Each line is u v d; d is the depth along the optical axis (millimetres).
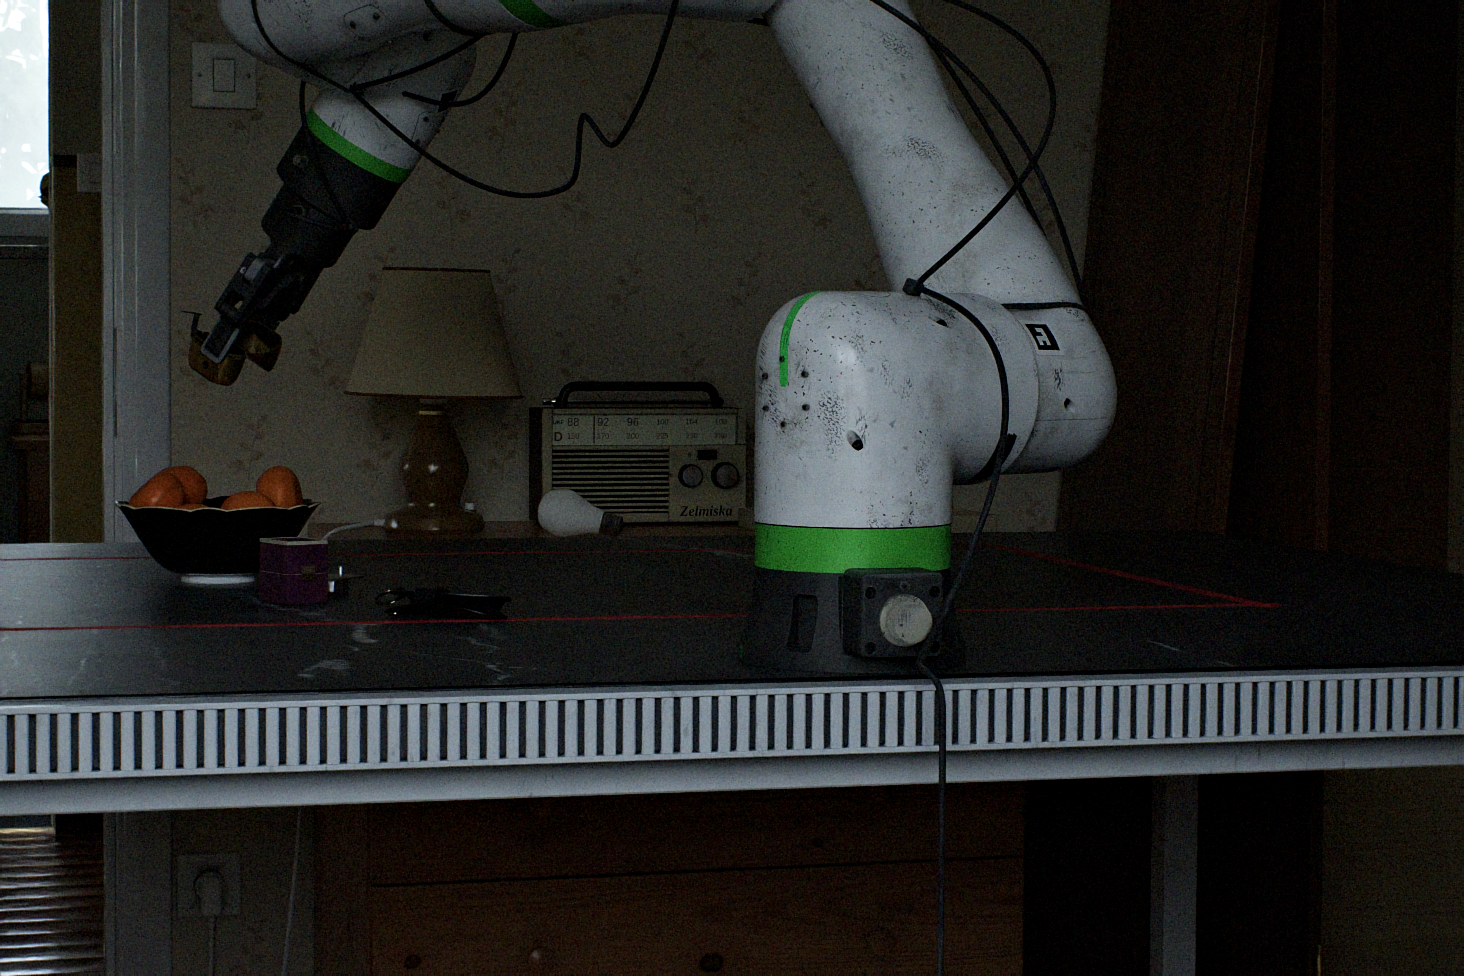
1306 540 3549
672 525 3733
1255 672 2038
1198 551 3105
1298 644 2193
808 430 2000
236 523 2590
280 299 2675
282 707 1847
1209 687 2009
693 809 3448
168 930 3717
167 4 3660
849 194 3932
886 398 1994
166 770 1830
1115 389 2170
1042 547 3146
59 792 1854
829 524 1998
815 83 2267
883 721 1953
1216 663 2064
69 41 6096
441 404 3582
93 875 5699
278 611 2389
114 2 3670
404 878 3358
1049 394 2105
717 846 3459
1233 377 3521
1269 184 3635
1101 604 2500
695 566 2866
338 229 2579
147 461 3681
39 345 8099
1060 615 2402
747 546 3131
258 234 3719
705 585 2657
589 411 3695
